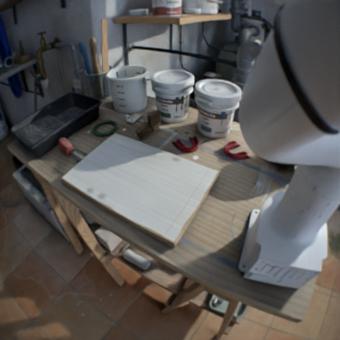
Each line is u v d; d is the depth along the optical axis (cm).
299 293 27.5
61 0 66.3
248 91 14.9
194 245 36.2
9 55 109.1
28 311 81.5
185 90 56.5
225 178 47.2
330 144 15.3
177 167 47.5
